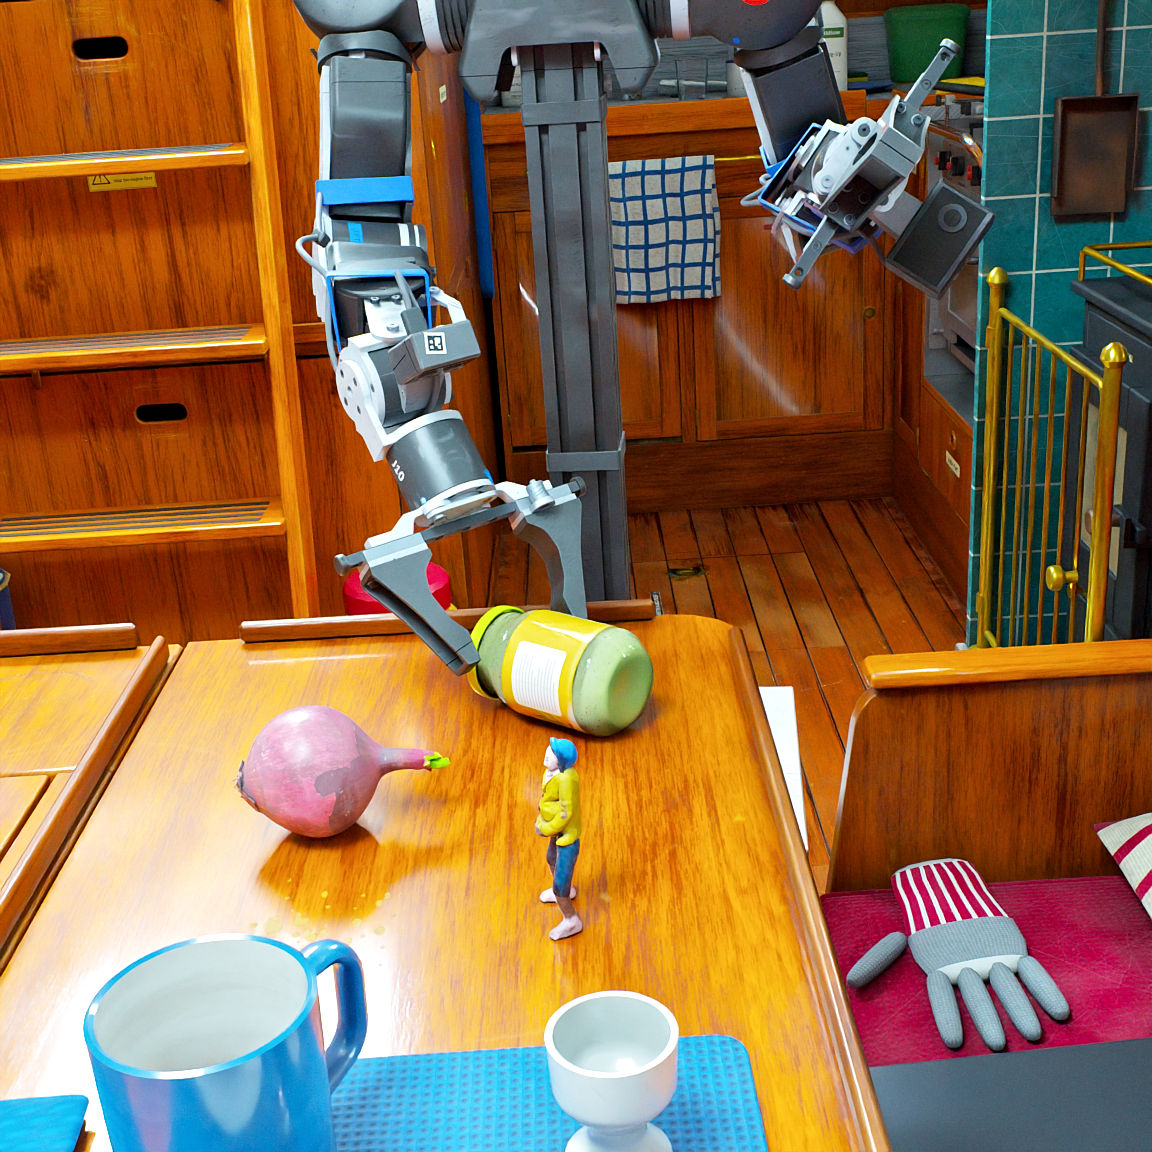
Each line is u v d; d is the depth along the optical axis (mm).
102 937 752
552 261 1239
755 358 3433
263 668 1046
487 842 815
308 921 755
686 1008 674
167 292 2293
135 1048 565
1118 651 1224
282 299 2109
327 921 754
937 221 1042
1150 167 1477
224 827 846
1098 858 1289
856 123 953
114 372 2338
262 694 1006
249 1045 590
